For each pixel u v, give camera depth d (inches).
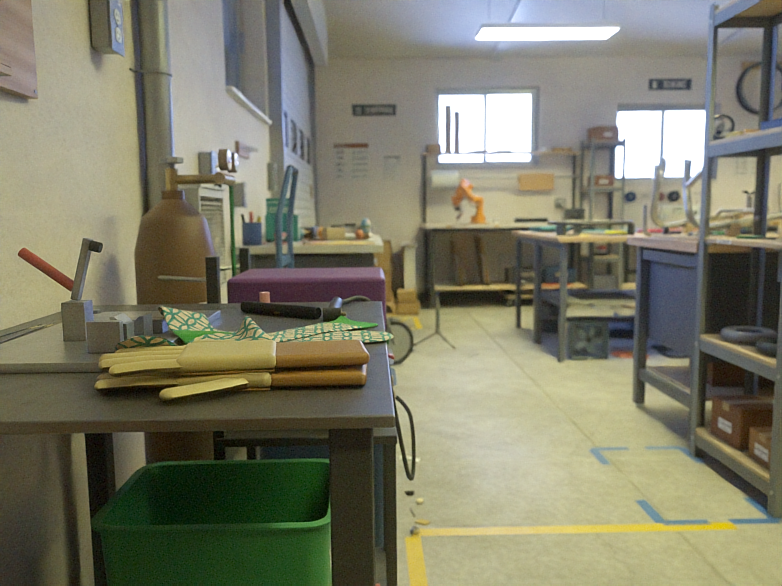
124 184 64.41
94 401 25.09
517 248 231.87
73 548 52.49
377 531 75.72
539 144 304.74
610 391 151.65
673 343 125.67
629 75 302.01
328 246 111.78
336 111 301.03
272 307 45.72
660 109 310.68
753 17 103.68
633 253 311.59
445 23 261.86
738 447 100.56
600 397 146.88
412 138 303.18
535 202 307.80
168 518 50.33
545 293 202.58
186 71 86.79
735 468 98.19
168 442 59.16
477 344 207.02
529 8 245.41
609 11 252.75
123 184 64.15
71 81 53.27
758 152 106.15
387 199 306.15
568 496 96.20
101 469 51.37
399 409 139.63
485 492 97.89
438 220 307.79
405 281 280.22
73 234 53.25
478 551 80.92
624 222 179.88
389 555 56.79
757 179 106.80
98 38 56.93
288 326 41.29
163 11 67.52
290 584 40.92
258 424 22.92
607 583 73.67
